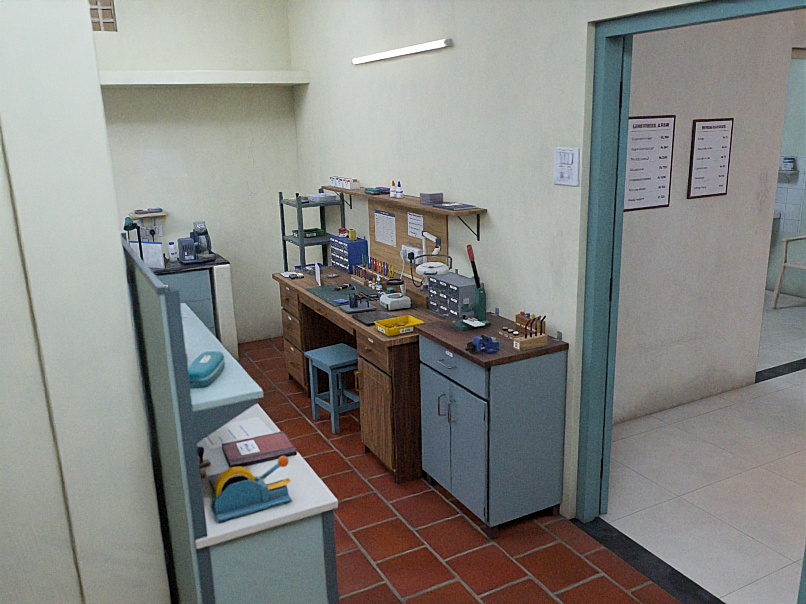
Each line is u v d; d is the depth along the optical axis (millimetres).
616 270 2955
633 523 3197
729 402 4468
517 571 2889
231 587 1703
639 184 3844
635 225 3915
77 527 1918
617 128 2796
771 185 4378
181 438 1559
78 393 1842
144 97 5206
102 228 1779
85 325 1812
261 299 5977
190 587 1768
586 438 3102
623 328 4053
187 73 4925
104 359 1853
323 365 4118
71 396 1835
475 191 3531
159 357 1633
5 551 1888
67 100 1681
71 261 1763
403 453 3574
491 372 2888
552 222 3030
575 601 2702
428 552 3034
